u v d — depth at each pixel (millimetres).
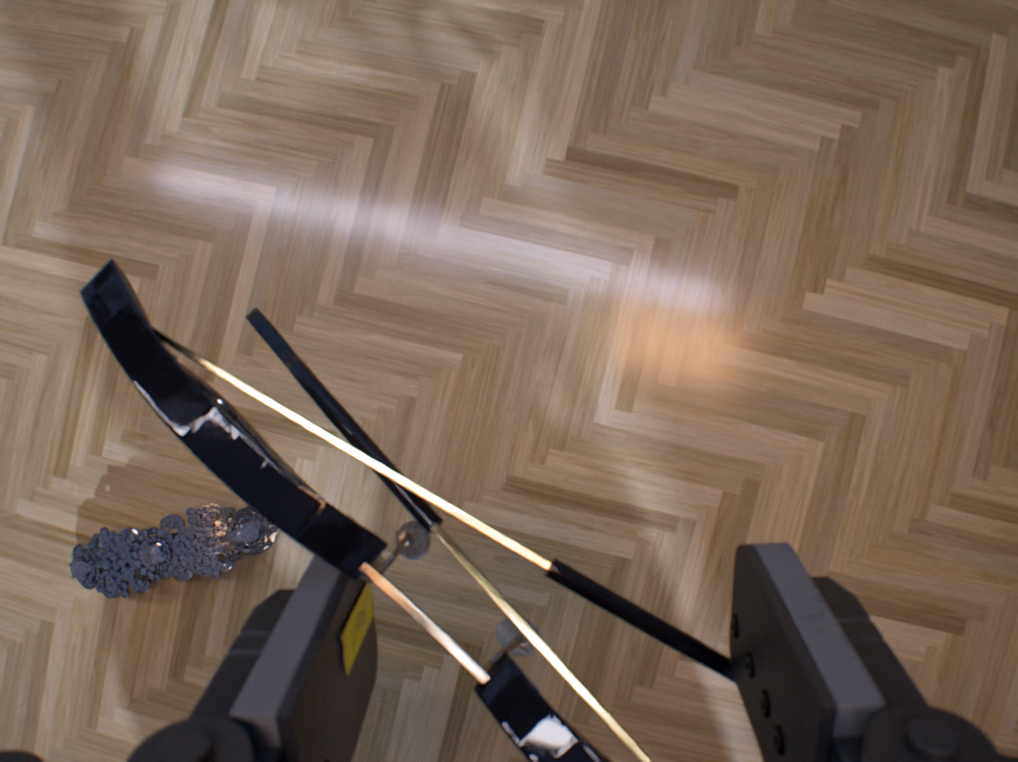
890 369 278
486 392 288
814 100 280
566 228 286
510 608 110
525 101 287
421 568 289
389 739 290
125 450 296
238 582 294
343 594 100
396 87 290
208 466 98
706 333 283
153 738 72
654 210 284
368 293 290
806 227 280
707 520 283
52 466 298
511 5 287
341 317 291
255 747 78
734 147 282
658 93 284
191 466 295
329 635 92
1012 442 275
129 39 296
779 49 281
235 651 95
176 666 295
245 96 293
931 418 277
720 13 282
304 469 292
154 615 296
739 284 282
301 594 99
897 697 80
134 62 296
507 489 287
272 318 293
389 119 290
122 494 297
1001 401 276
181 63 295
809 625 87
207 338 294
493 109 287
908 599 278
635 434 284
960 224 277
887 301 278
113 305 104
